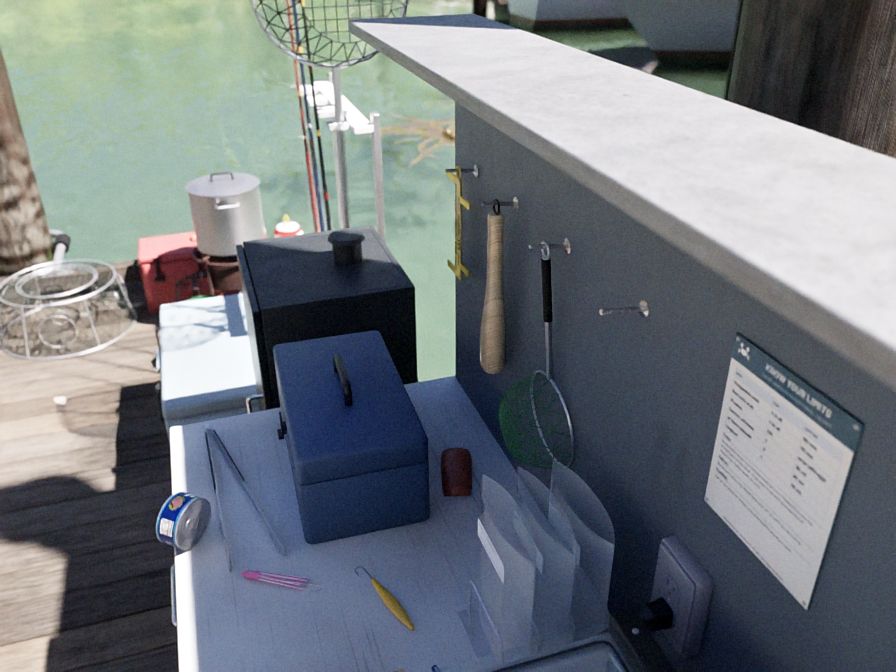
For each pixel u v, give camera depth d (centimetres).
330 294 172.4
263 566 123.7
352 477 123.4
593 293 102.8
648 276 89.2
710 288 78.4
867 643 65.3
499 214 122.3
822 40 108.1
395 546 127.2
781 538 73.4
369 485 125.0
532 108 76.4
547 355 115.1
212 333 277.5
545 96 81.0
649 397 93.2
